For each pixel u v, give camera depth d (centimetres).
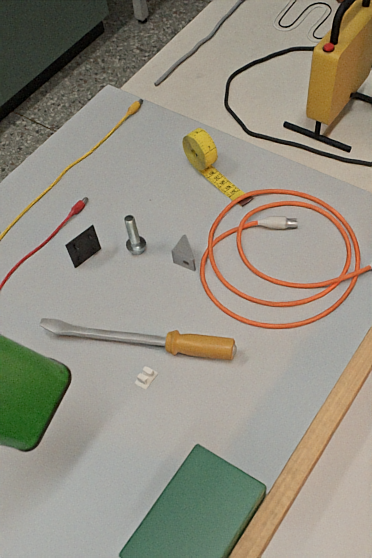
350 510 47.8
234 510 42.2
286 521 47.6
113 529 47.9
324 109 66.6
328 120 67.6
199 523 41.9
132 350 56.2
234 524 41.7
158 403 53.3
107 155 69.5
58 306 59.1
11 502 49.4
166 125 71.6
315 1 85.8
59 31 188.3
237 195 65.3
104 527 48.0
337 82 63.9
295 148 71.4
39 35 182.4
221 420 52.2
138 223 64.0
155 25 213.6
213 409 52.7
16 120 191.9
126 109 73.3
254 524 43.6
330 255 60.6
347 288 58.1
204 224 63.5
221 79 78.4
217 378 54.2
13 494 49.7
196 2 219.2
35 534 48.0
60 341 57.0
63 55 201.6
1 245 63.4
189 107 76.0
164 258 61.5
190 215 64.2
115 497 49.2
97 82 199.5
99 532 47.8
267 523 43.6
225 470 43.7
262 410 52.5
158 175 67.5
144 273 60.6
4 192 67.3
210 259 60.2
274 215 63.7
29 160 69.7
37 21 179.4
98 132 71.5
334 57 61.0
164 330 57.1
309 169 66.8
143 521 42.1
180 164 68.2
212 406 52.9
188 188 66.2
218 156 68.5
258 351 55.4
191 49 81.8
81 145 70.5
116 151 69.7
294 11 84.9
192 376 54.5
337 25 59.6
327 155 70.0
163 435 51.7
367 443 50.5
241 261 60.8
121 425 52.4
